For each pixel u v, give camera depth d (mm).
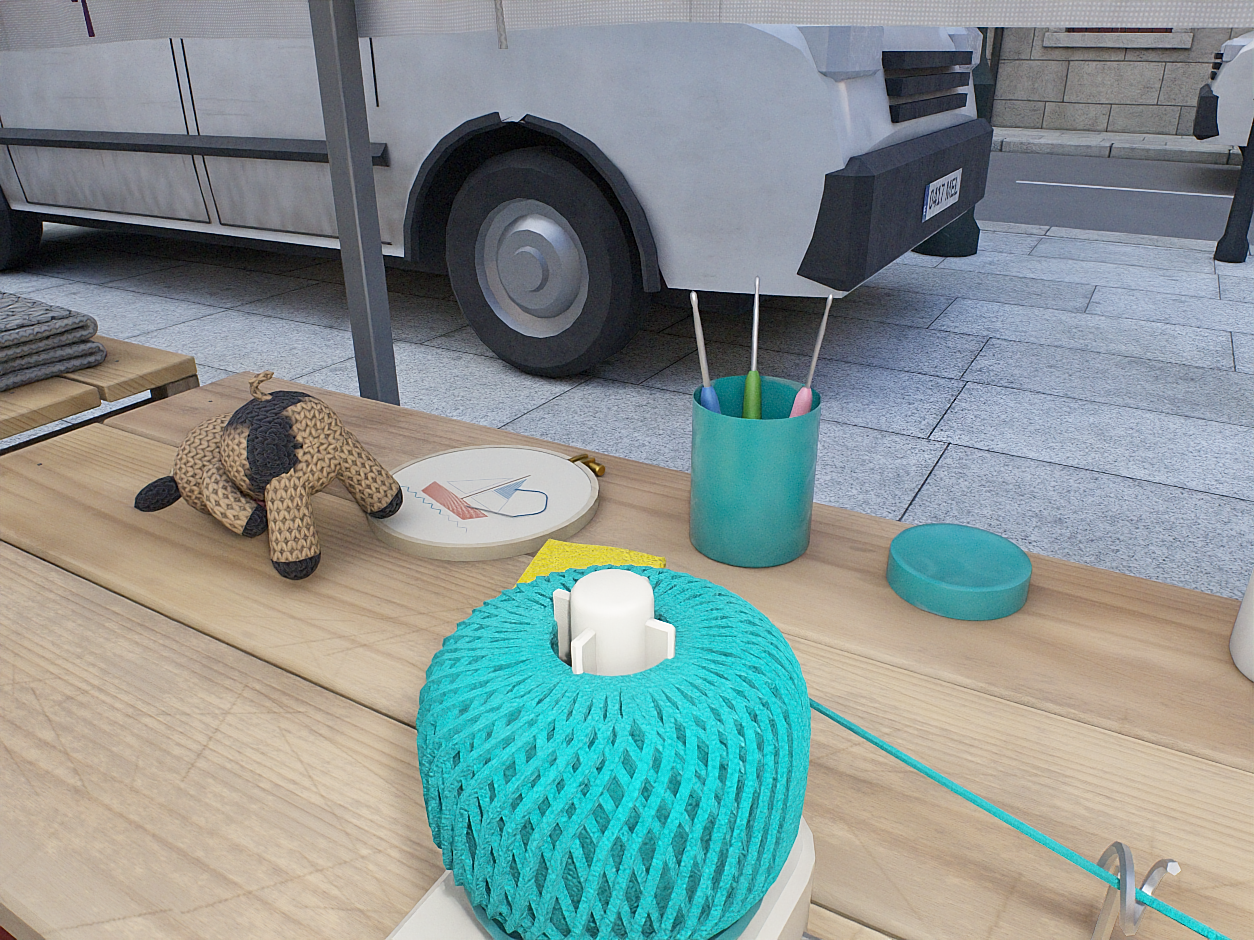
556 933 211
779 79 2211
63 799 361
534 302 2775
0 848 337
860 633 462
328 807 358
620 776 195
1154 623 467
